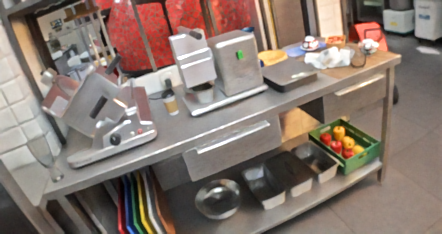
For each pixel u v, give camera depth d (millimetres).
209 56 1103
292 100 1083
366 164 1567
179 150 1005
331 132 1905
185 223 1534
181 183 1909
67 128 1436
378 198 1533
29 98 1074
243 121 1046
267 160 1713
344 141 1712
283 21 3095
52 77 1103
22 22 1197
